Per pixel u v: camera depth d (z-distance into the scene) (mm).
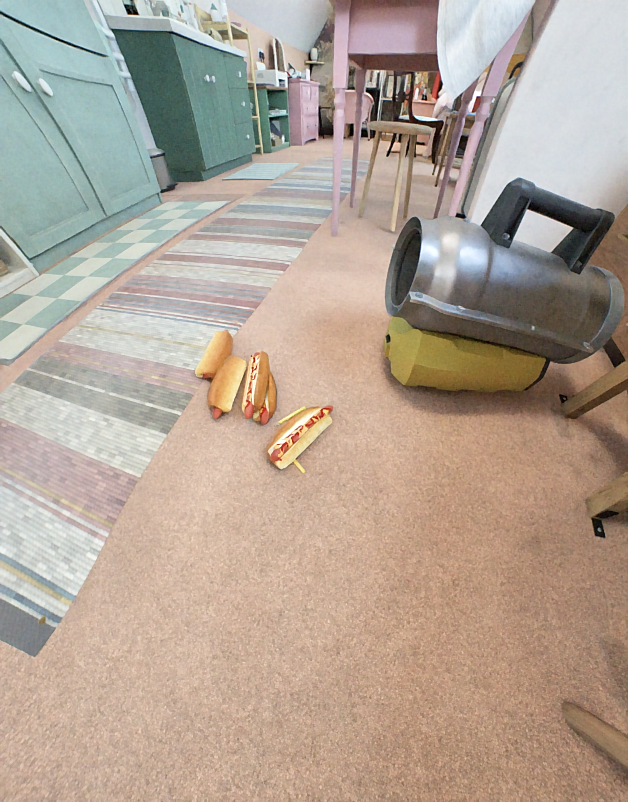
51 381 688
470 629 384
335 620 399
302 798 275
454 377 603
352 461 566
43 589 394
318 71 3898
